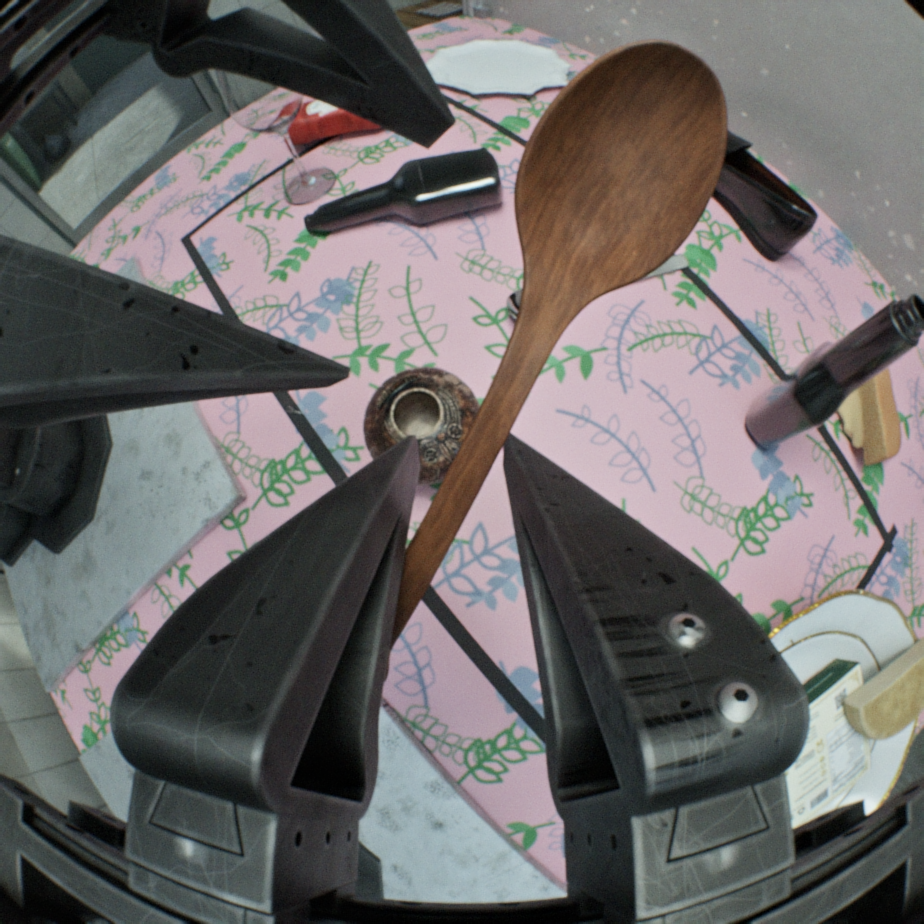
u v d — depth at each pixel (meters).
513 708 0.320
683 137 0.066
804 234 0.322
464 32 0.540
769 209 0.334
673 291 0.384
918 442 0.324
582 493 0.071
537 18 0.496
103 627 0.346
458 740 0.318
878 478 0.324
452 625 0.339
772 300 0.375
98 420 0.386
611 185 0.078
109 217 0.512
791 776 0.229
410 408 0.361
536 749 0.311
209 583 0.051
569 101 0.063
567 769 0.064
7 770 0.611
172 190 0.498
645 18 0.360
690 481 0.346
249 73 0.059
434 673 0.332
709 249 0.393
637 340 0.376
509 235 0.412
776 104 0.330
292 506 0.370
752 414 0.333
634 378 0.369
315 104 0.435
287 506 0.371
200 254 0.451
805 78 0.256
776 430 0.303
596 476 0.354
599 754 0.064
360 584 0.062
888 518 0.314
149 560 0.355
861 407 0.310
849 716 0.225
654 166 0.073
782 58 0.258
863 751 0.218
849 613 0.263
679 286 0.385
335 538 0.062
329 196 0.448
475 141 0.451
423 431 0.363
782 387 0.287
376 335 0.398
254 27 0.052
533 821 0.295
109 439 0.383
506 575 0.344
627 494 0.349
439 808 0.290
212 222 0.463
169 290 0.444
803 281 0.377
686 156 0.068
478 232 0.416
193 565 0.367
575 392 0.370
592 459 0.357
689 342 0.372
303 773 0.065
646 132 0.069
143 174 1.383
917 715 0.191
